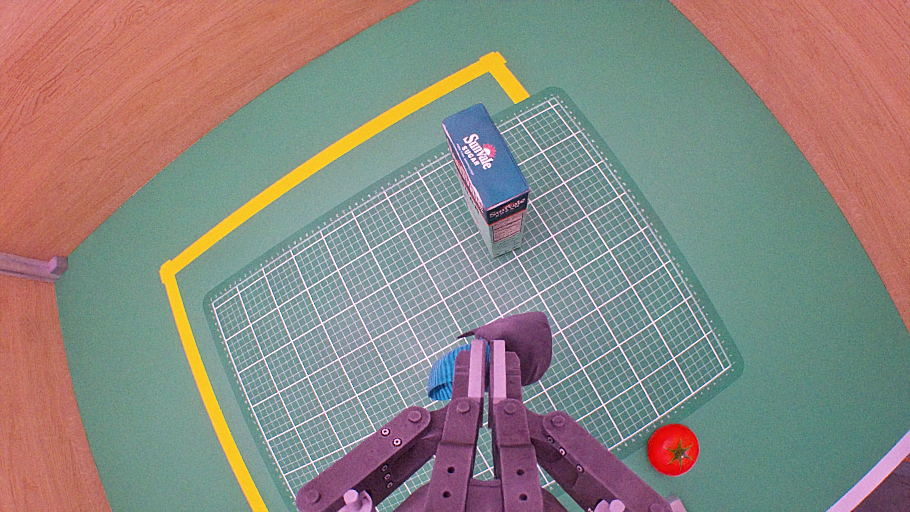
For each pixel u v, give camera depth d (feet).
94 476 1.536
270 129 1.801
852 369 1.221
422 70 1.747
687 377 1.329
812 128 1.313
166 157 1.823
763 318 1.332
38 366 1.534
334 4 1.619
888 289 1.244
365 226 1.613
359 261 1.586
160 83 1.440
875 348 1.217
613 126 1.572
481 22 1.768
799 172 1.418
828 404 1.213
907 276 1.126
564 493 1.313
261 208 1.713
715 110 1.527
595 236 1.483
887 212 1.122
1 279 1.504
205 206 1.768
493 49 1.724
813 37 1.083
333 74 1.816
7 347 1.397
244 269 1.654
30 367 1.483
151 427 1.577
